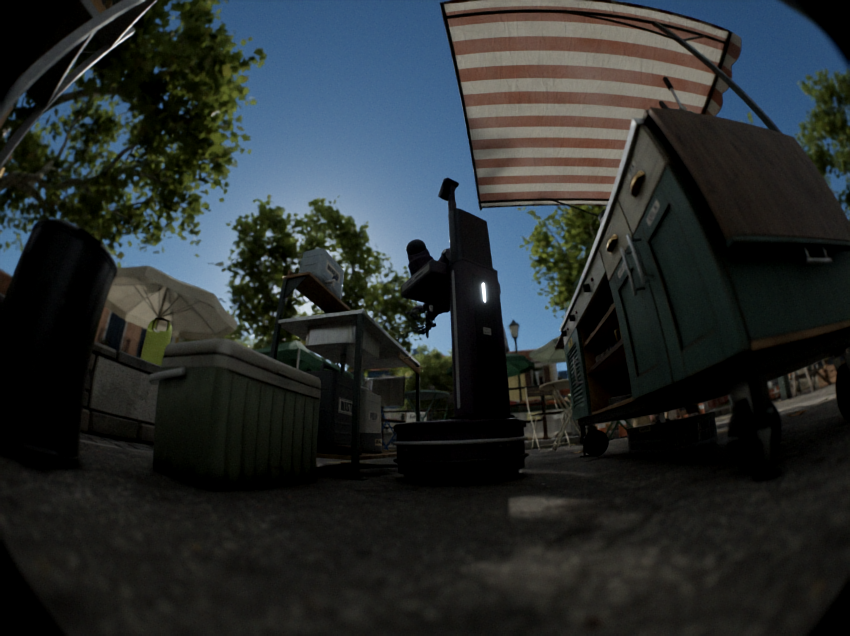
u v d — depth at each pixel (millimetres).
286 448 933
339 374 1502
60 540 106
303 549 348
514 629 167
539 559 316
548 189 2494
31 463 212
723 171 471
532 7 1091
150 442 1293
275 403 917
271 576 243
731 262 455
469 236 1570
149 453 951
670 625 113
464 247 1519
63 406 338
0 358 197
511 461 1159
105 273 492
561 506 592
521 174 2367
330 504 684
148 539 224
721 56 942
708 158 490
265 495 686
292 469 939
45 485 186
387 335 1844
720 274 458
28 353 261
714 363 499
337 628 167
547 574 267
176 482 587
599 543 330
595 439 1730
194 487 591
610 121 1718
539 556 326
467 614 200
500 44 1351
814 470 229
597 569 252
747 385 456
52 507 149
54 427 299
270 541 355
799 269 400
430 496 860
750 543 166
